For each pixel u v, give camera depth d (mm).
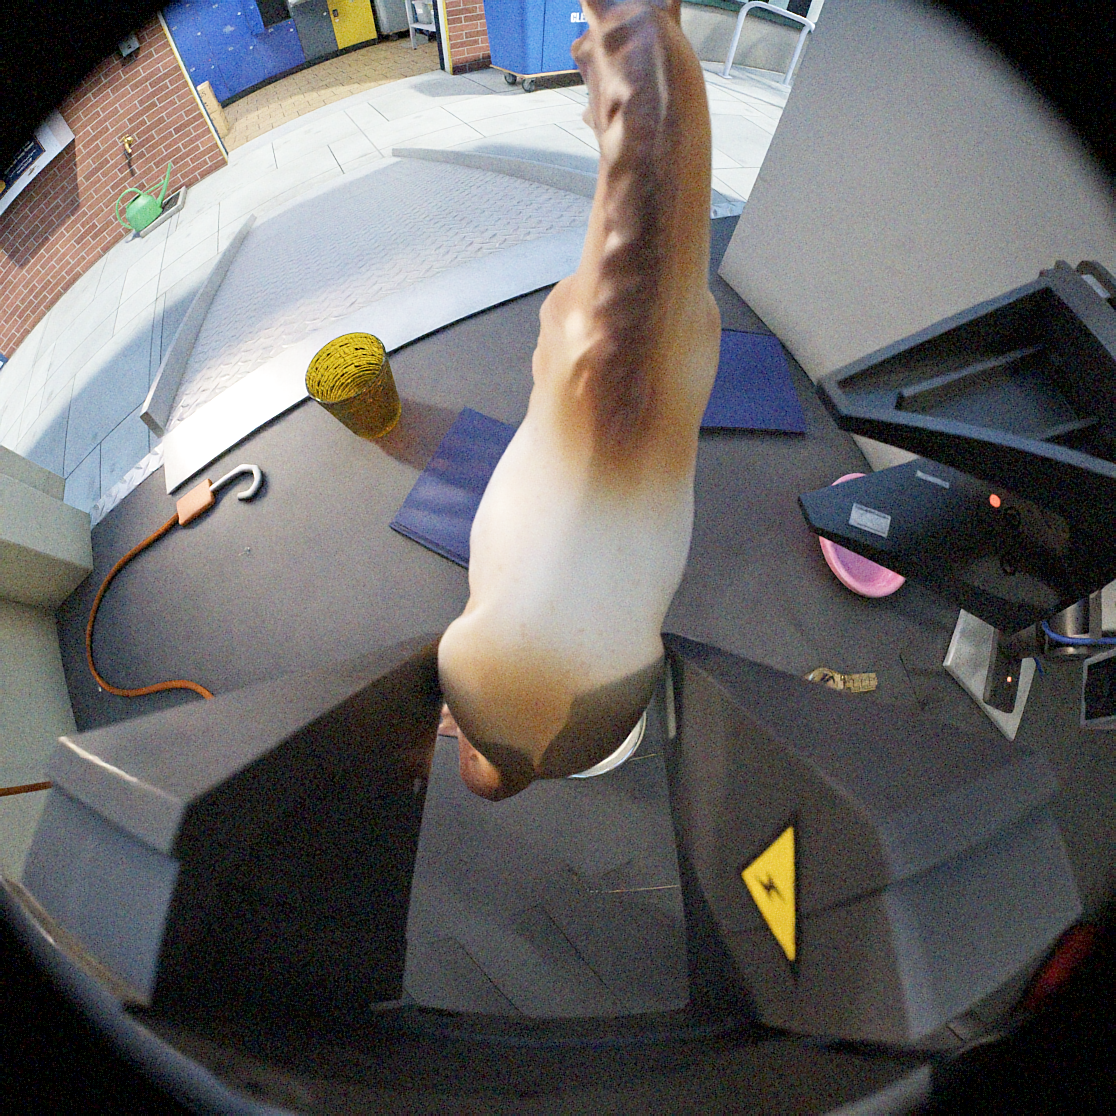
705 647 91
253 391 399
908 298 257
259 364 412
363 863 52
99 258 1335
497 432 385
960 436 59
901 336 287
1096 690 62
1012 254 144
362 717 60
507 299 431
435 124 1470
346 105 1619
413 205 665
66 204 828
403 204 688
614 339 62
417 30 2027
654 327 60
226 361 444
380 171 1096
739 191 1362
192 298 1168
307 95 1774
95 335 1154
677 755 82
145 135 904
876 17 83
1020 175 96
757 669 70
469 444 382
